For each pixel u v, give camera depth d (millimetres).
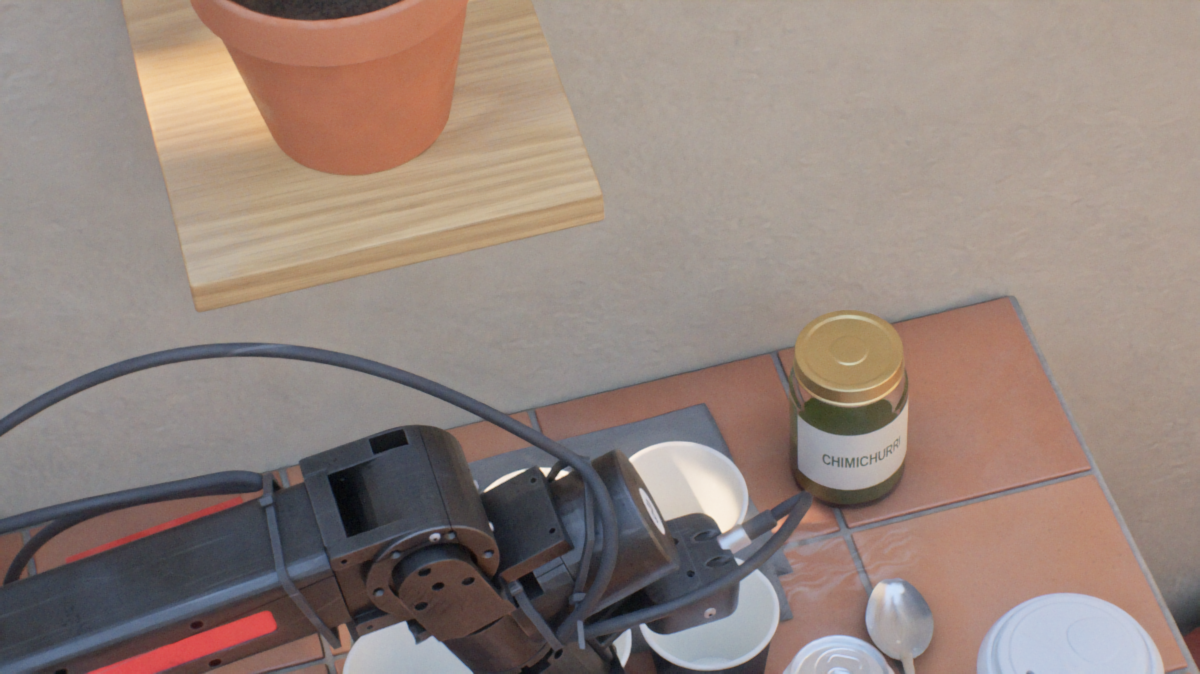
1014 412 1894
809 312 1928
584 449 1881
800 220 1860
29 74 1612
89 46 1609
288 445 1889
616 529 1317
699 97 1758
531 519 1335
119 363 1279
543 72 1484
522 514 1339
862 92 1791
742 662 1672
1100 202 1923
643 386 1923
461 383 1889
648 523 1337
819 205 1855
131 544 1304
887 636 1782
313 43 1342
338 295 1801
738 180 1819
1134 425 2111
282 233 1421
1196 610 2309
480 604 1314
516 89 1477
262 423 1868
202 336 1796
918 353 1929
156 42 1511
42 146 1652
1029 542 1827
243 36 1353
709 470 1773
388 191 1435
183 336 1792
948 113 1824
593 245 1827
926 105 1814
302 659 1797
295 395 1856
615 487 1336
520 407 1922
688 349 1923
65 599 1291
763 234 1861
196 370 1816
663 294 1877
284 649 1802
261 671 1793
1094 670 1558
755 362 1932
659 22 1705
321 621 1305
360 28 1338
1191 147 1907
